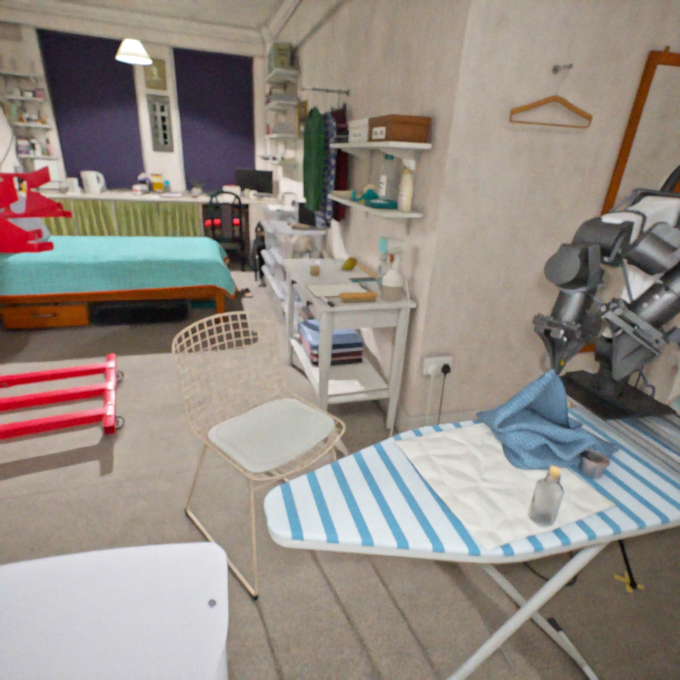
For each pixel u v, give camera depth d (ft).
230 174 19.011
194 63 17.132
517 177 6.284
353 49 9.005
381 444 2.857
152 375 9.358
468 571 5.272
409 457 2.738
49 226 16.128
